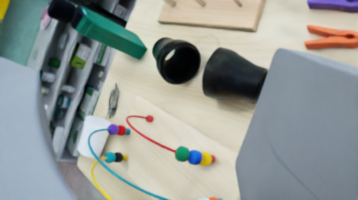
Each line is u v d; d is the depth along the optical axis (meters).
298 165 0.069
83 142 0.599
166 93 0.545
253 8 0.430
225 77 0.369
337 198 0.057
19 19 1.549
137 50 0.600
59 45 1.673
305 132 0.066
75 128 1.931
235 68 0.367
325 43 0.336
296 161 0.070
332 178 0.059
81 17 0.485
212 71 0.374
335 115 0.057
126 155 0.547
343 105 0.055
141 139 0.532
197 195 0.415
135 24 0.679
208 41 0.502
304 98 0.066
